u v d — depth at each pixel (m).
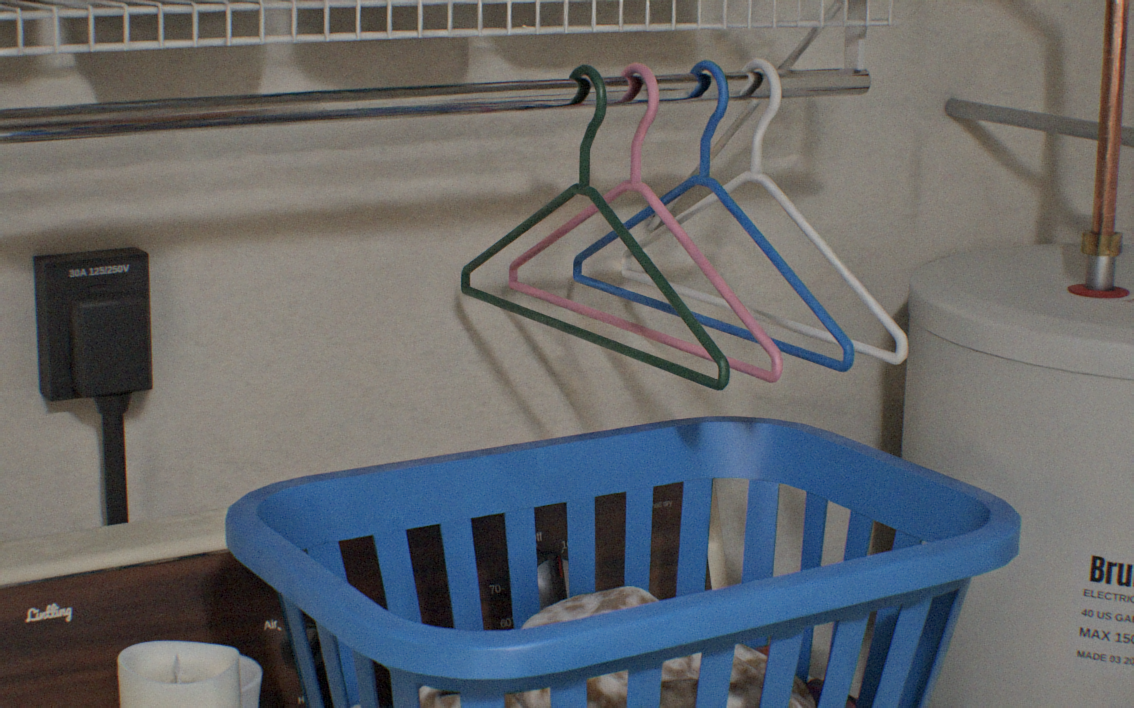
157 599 1.520
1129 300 1.802
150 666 1.301
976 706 1.830
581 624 1.168
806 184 2.052
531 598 1.533
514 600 1.525
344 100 1.454
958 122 2.149
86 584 1.491
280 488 1.418
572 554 1.551
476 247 1.856
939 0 2.098
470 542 1.502
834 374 2.127
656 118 1.934
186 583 1.533
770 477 1.607
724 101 1.619
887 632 1.491
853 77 1.708
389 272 1.812
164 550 1.529
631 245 1.539
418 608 1.481
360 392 1.822
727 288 1.527
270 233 1.740
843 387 2.138
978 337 1.771
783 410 2.099
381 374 1.830
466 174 1.834
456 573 1.497
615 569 1.737
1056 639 1.759
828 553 2.178
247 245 1.731
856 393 2.150
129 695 1.258
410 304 1.831
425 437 1.870
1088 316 1.744
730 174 1.997
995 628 1.801
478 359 1.883
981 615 1.812
